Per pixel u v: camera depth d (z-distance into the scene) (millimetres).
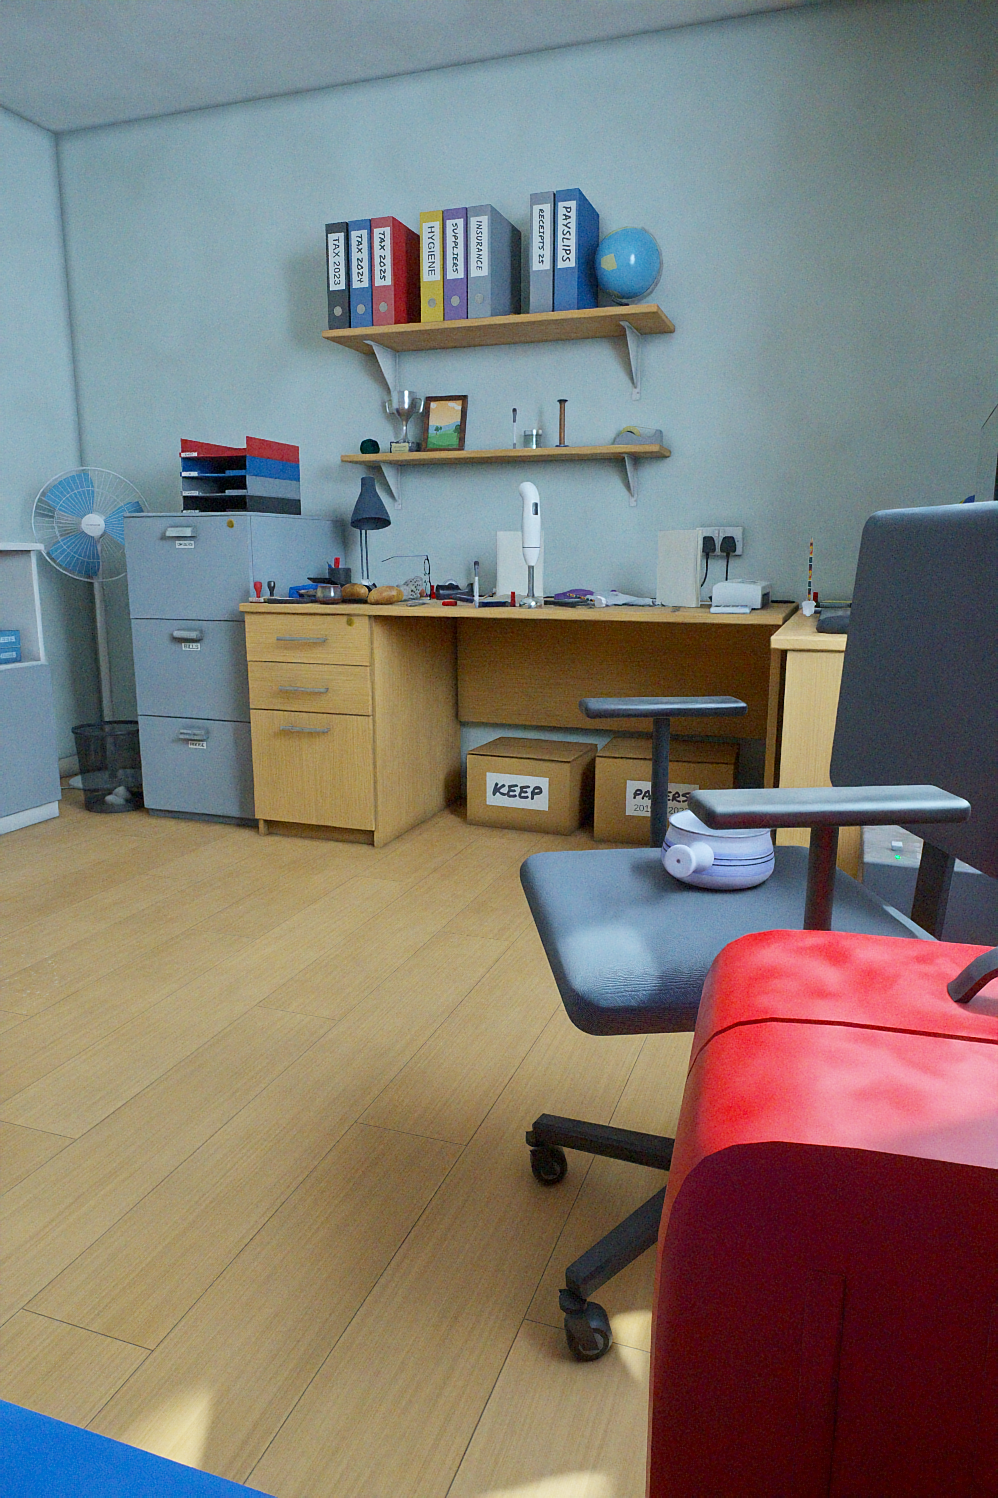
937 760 1107
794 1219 420
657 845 1476
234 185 3532
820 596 3135
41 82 3318
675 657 3246
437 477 3485
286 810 3097
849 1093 447
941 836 1099
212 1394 1068
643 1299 1205
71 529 3947
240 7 2859
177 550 3150
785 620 2558
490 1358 1117
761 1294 431
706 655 3211
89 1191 1407
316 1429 1026
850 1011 526
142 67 3215
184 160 3578
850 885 1242
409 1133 1548
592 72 3069
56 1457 287
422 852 2995
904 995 545
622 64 3037
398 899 2590
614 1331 1156
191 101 3457
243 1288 1222
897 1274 413
